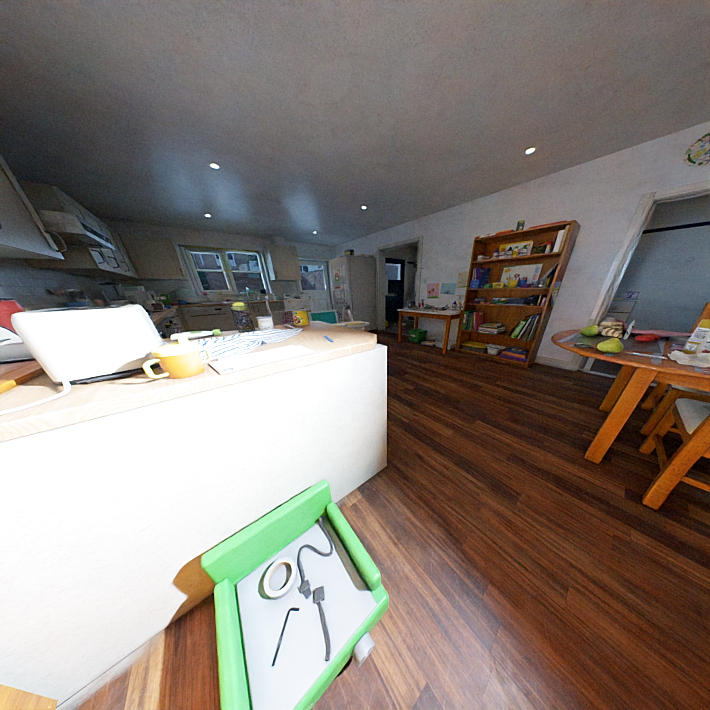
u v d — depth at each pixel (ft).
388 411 4.853
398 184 6.454
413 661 1.598
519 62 3.001
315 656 1.420
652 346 3.171
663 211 7.784
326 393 2.104
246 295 12.953
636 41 2.771
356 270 11.877
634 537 2.348
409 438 3.968
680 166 4.535
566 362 6.995
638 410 4.686
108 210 7.974
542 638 1.690
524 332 6.910
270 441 1.868
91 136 4.229
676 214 7.602
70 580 1.283
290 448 2.033
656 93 3.539
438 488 2.969
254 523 1.846
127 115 3.750
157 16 2.418
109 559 1.377
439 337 10.695
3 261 4.201
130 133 4.172
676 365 2.440
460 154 5.057
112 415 1.175
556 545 2.291
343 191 6.838
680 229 7.628
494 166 5.595
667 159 4.625
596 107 3.794
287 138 4.401
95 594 1.389
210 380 1.422
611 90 3.466
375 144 4.642
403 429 4.224
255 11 2.393
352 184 6.393
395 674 1.546
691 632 1.703
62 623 1.325
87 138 4.281
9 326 2.550
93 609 1.408
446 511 2.662
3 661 1.206
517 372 6.878
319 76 3.137
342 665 1.473
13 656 1.226
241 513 1.910
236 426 1.634
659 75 3.233
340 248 15.051
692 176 4.466
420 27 2.573
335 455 2.486
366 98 3.516
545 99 3.608
